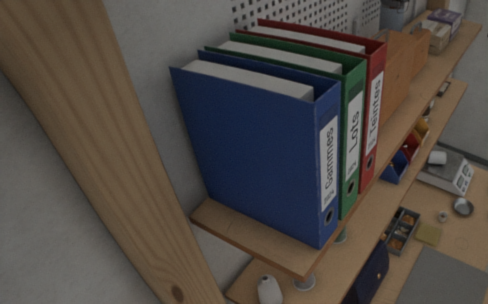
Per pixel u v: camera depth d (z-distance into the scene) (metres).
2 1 0.264
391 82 0.865
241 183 0.670
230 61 0.554
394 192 1.267
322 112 0.475
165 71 0.556
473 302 1.562
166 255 0.616
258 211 0.710
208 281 0.773
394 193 1.264
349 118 0.564
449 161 2.014
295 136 0.507
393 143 0.901
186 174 0.715
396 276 1.659
